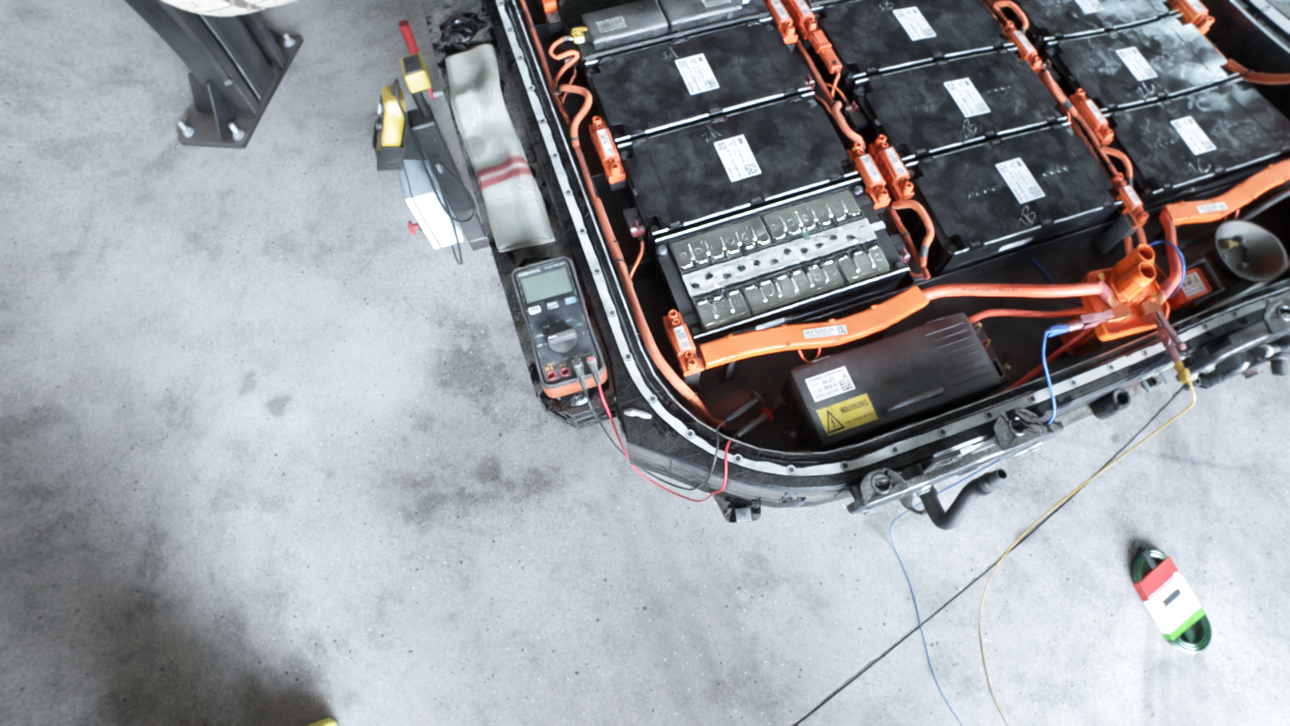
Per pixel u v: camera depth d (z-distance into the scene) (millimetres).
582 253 991
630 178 1055
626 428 903
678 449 893
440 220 1637
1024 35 1178
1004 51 1149
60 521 1692
